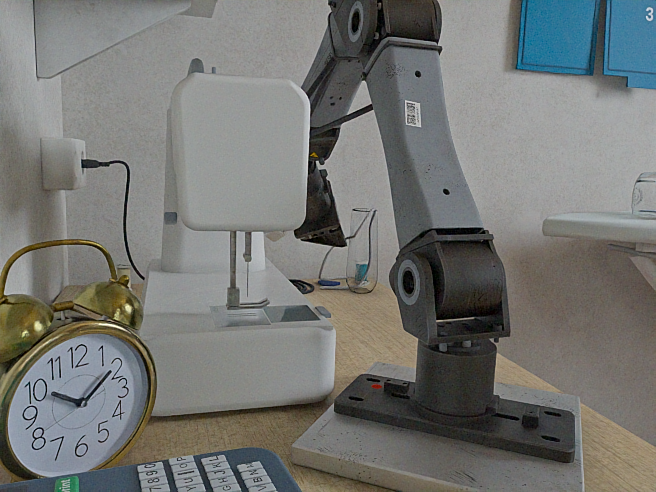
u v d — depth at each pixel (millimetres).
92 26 796
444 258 441
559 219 993
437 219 460
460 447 426
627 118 1300
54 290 897
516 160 1237
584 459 446
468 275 442
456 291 439
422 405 458
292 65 1074
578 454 421
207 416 499
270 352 497
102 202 1020
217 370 487
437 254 443
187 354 477
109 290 384
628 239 951
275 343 497
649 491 404
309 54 1080
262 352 495
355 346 702
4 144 629
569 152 1271
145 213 1043
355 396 488
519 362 1321
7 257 636
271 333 498
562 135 1259
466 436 434
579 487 377
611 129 1292
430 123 511
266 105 466
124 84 1000
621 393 1420
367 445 424
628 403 1432
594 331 1367
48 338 343
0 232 611
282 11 1054
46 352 342
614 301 1370
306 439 430
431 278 439
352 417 470
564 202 1288
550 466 403
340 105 718
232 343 486
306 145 482
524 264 1284
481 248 462
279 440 461
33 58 771
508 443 422
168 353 473
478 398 443
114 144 1010
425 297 435
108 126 1003
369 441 430
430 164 491
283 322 522
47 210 851
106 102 996
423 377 456
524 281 1291
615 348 1393
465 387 439
